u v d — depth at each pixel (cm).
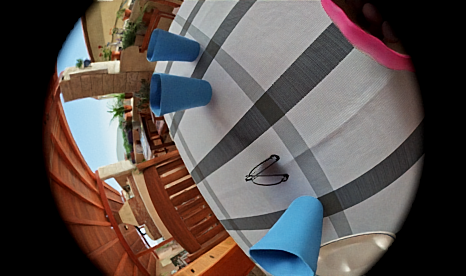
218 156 24.6
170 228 42.1
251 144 19.1
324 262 11.5
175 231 42.4
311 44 10.7
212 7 18.2
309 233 8.0
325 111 11.8
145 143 218.8
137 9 77.6
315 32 9.9
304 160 14.3
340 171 11.3
